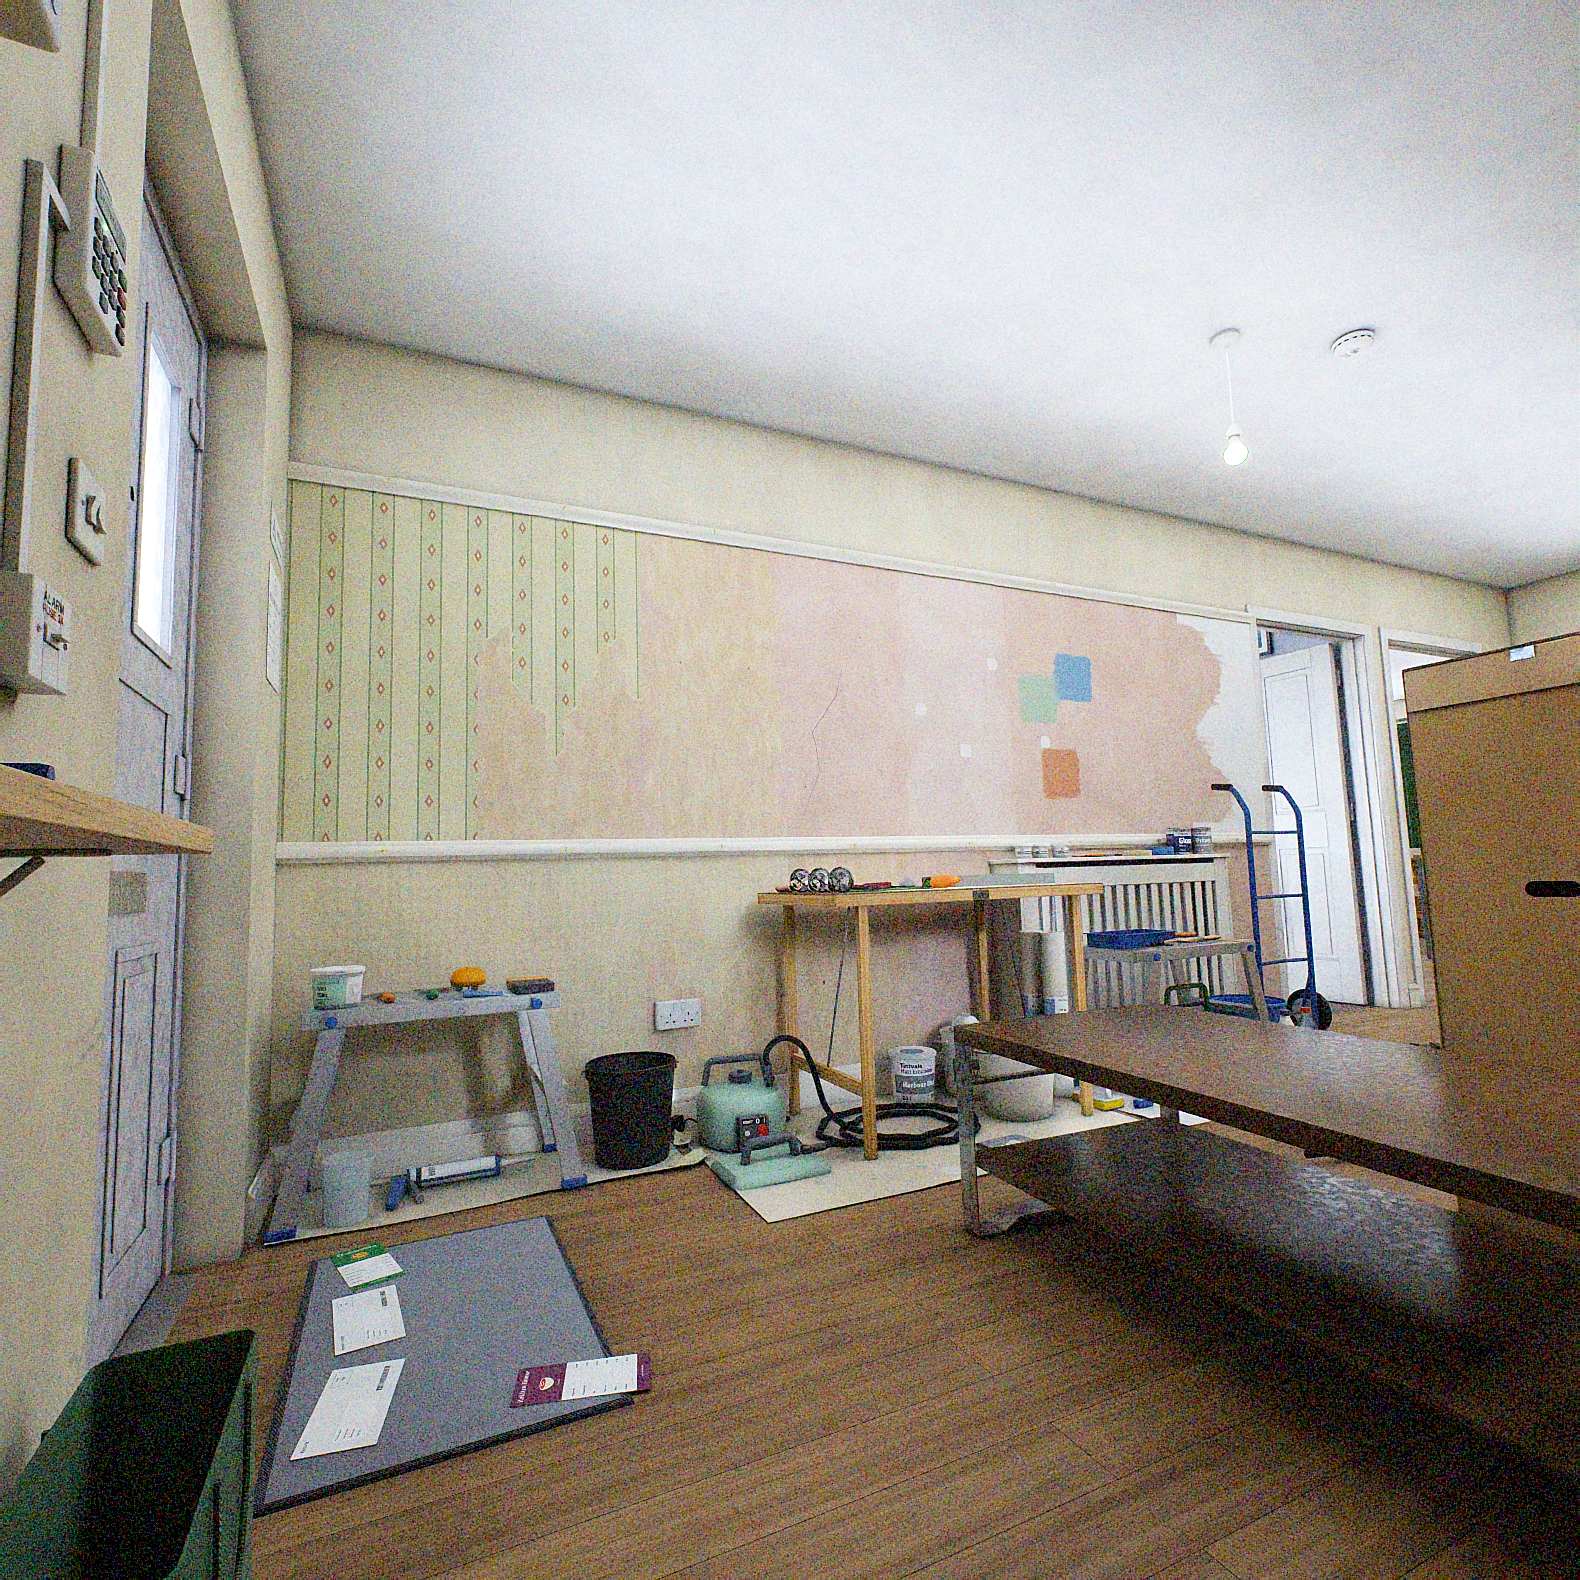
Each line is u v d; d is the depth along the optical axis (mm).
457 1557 979
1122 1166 1735
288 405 2352
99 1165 1342
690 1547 983
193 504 1864
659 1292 1592
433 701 2468
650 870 2694
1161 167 1970
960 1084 1844
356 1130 2272
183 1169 1771
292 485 2367
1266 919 3930
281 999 2230
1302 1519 996
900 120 1825
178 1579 555
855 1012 2957
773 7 1579
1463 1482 1047
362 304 2347
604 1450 1155
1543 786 1649
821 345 2593
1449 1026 1791
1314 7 1611
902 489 3296
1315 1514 1003
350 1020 1987
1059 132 1867
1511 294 2456
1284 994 3923
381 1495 1082
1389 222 2163
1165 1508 1019
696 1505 1048
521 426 2675
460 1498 1073
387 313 2387
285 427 2301
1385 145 1928
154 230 1559
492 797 2511
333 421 2441
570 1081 2522
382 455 2489
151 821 449
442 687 2482
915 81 1736
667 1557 969
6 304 706
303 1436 1193
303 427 2405
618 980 2615
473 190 1974
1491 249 2271
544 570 2648
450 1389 1297
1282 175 2004
